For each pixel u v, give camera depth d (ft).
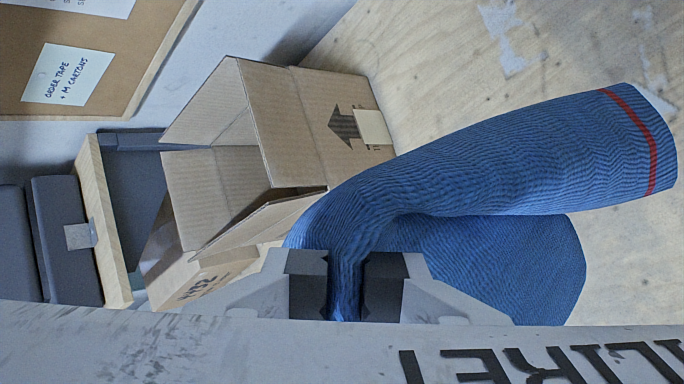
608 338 0.208
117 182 2.314
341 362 0.188
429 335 0.210
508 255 0.543
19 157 2.311
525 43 1.528
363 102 1.957
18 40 1.568
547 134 0.518
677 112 1.216
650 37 1.246
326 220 0.405
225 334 0.202
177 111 2.493
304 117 1.694
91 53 1.784
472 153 0.456
